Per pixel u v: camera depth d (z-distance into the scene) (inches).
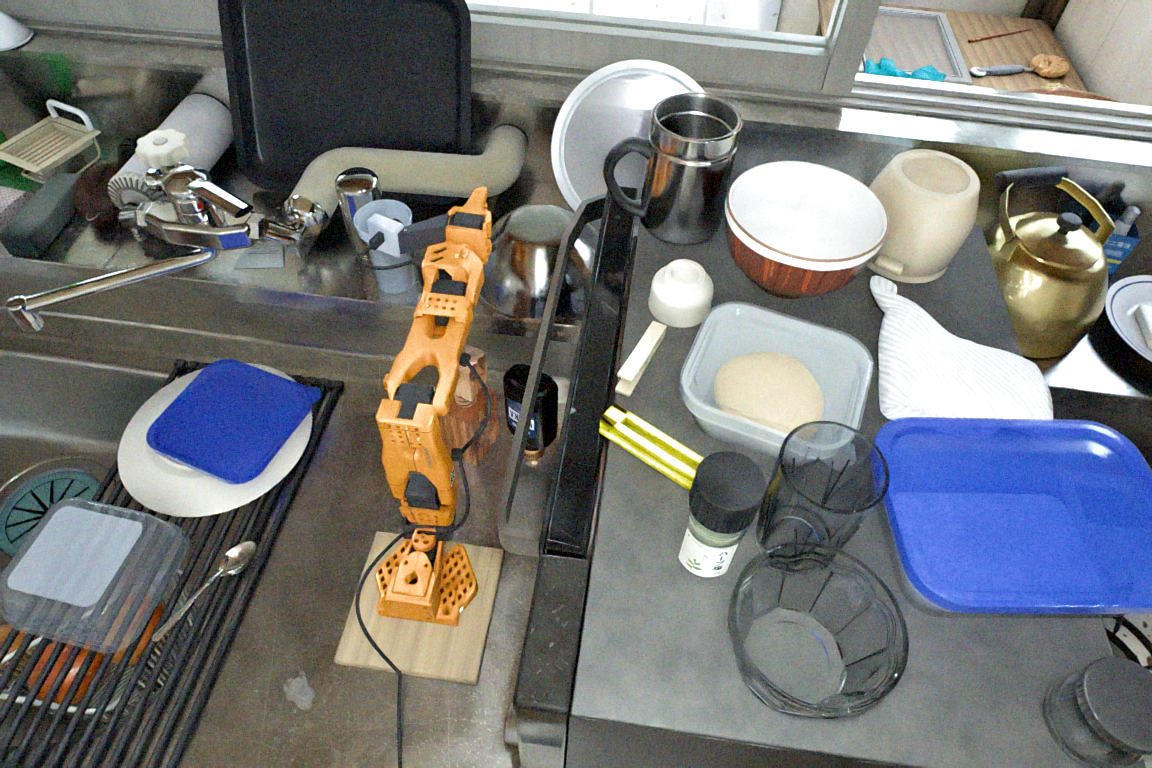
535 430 34.05
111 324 41.53
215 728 28.63
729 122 25.60
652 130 24.82
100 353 40.41
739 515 16.35
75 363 40.15
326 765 27.94
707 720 16.93
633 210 27.34
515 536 20.22
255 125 41.50
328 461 36.47
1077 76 76.47
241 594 32.07
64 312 41.61
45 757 27.74
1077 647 18.19
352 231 37.06
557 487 20.86
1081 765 16.48
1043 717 17.12
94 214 39.58
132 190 37.67
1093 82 74.63
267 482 35.01
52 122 43.33
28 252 38.19
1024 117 39.54
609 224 28.13
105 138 45.35
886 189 25.02
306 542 33.72
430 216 41.36
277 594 32.13
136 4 41.47
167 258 36.81
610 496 20.57
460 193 39.57
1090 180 38.59
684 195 25.52
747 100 40.06
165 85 42.25
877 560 19.56
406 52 39.21
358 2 38.30
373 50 39.30
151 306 40.10
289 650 30.63
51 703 28.83
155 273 36.58
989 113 39.67
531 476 36.27
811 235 26.49
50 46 41.96
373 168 39.34
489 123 41.26
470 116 39.67
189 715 28.58
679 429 22.07
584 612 18.53
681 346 24.15
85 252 38.80
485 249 31.50
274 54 39.78
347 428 37.74
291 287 37.55
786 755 17.04
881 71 74.25
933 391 22.00
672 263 24.44
